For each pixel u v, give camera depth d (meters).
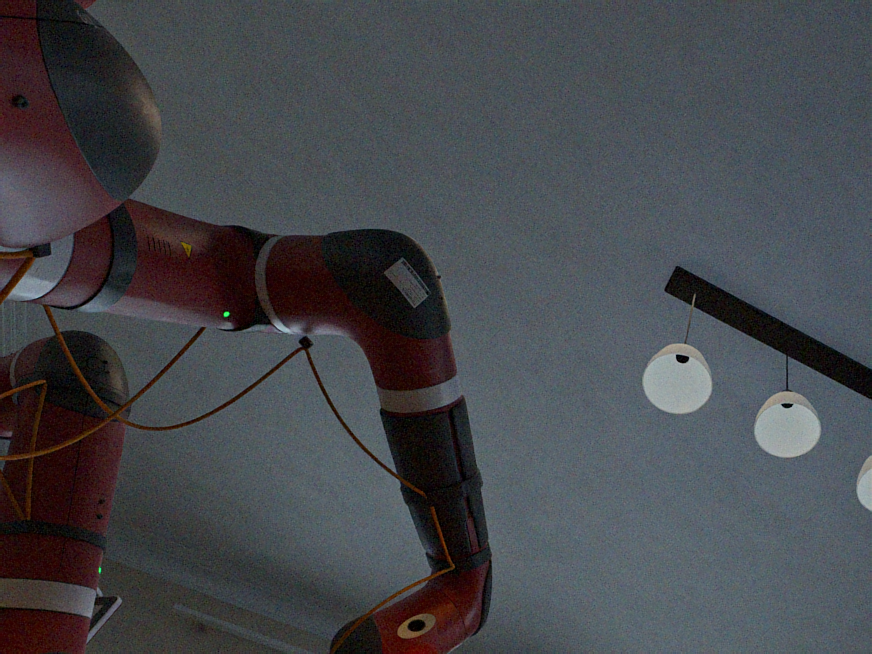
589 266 2.333
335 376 2.605
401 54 2.025
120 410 0.820
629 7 1.936
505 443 2.727
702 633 3.237
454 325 2.471
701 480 2.776
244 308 0.860
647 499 2.839
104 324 2.537
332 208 2.272
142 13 2.002
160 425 2.762
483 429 2.698
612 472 2.776
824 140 2.092
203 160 2.211
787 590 3.068
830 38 1.952
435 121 2.117
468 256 2.335
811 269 2.302
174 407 2.714
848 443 2.651
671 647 3.298
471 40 1.997
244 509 2.973
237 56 2.049
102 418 0.963
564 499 2.860
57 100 0.418
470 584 1.018
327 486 2.884
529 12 1.954
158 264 0.734
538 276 2.360
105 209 0.511
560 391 2.592
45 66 0.407
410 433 0.911
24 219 0.477
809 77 2.006
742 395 2.564
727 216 2.224
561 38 1.984
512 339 2.489
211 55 2.051
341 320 0.862
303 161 2.198
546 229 2.274
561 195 2.215
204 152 2.198
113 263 0.685
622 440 2.693
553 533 2.959
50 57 0.407
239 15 1.992
